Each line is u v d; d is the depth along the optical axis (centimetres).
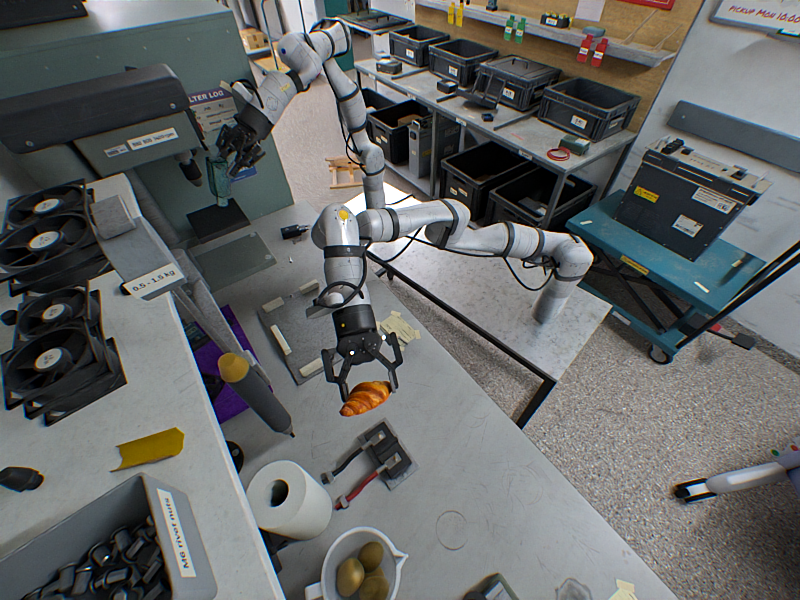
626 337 199.5
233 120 109.4
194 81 97.5
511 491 71.7
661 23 156.5
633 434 164.8
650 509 144.9
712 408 171.7
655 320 178.8
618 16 168.4
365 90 357.6
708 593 127.1
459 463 75.4
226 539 29.4
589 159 172.7
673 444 161.3
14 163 81.8
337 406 84.3
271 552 62.3
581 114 178.0
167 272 29.0
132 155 77.5
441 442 78.3
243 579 27.7
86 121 68.4
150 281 28.5
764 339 187.0
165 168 106.7
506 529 67.5
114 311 45.8
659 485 150.6
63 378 34.1
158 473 32.9
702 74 158.1
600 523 67.7
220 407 84.5
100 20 89.7
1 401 37.9
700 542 137.1
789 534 137.8
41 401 34.8
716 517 142.4
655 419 169.0
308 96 439.6
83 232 50.3
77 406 36.9
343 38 99.9
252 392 44.9
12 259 48.6
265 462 76.4
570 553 64.8
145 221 29.6
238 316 102.7
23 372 36.5
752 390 177.2
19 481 30.4
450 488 72.3
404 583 62.6
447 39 257.2
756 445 160.0
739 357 189.5
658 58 154.7
